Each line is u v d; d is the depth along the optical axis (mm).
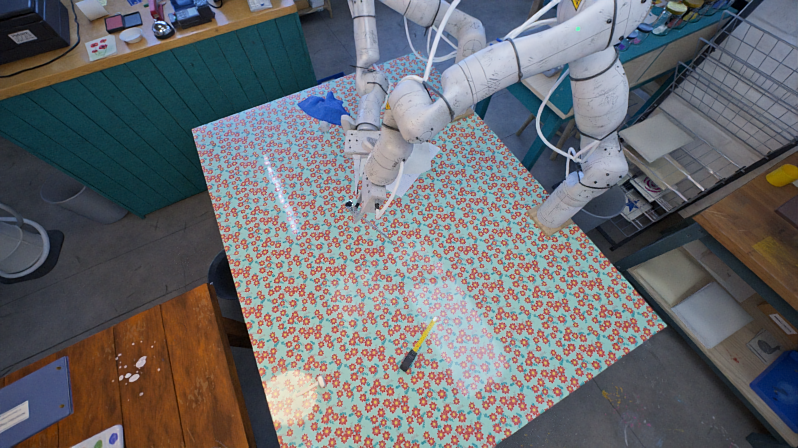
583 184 762
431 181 1088
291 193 1070
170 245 1863
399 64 1389
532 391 782
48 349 1593
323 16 2985
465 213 1026
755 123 1343
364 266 943
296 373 806
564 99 1269
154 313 903
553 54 428
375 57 874
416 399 776
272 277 929
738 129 1402
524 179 1088
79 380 822
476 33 926
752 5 1168
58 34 1203
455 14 938
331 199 1057
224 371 829
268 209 1041
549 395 777
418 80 476
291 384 795
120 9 1375
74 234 1904
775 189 1164
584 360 814
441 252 962
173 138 1619
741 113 1370
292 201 1055
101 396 804
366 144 632
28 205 2007
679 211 1792
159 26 1235
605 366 807
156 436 762
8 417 774
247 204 1051
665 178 1494
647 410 1441
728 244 1084
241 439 758
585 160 717
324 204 1048
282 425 753
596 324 856
